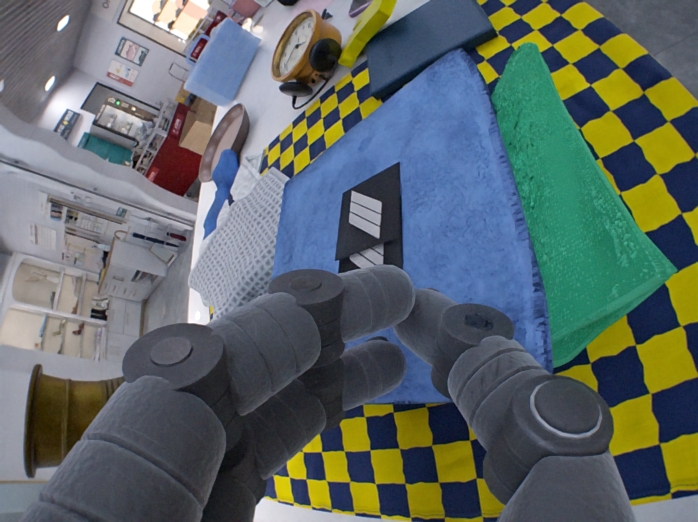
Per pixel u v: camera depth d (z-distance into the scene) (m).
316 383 0.095
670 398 0.111
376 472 0.220
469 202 0.143
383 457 0.220
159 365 0.054
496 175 0.135
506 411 0.065
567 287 0.121
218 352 0.060
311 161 0.381
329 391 0.095
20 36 2.252
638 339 0.132
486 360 0.081
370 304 0.093
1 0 1.583
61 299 3.592
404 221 0.170
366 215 0.189
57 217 2.710
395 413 0.225
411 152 0.181
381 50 0.326
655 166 0.139
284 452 0.079
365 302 0.092
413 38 0.294
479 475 0.170
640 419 0.119
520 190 0.141
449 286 0.140
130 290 3.937
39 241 3.028
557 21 0.198
